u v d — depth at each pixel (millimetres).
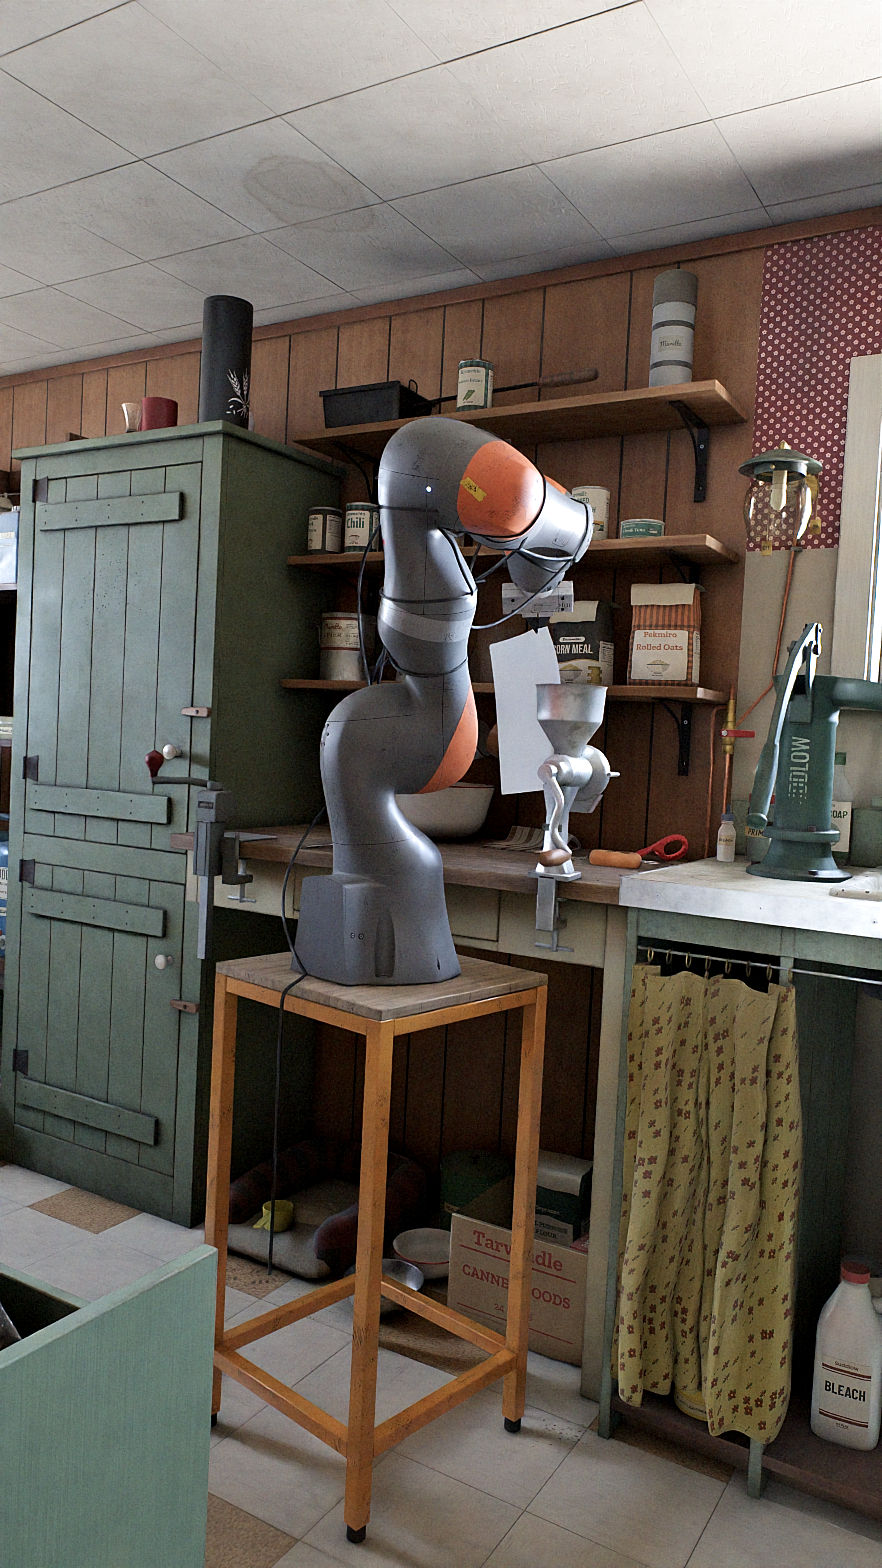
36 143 1971
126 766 2481
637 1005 1649
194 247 2368
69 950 2585
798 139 1838
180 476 2387
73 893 2575
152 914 2427
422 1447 1698
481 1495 1596
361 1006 1476
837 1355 1640
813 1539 1541
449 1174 2357
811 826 1788
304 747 2632
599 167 1958
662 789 2278
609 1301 1734
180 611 2391
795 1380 1789
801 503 2121
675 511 2258
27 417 3284
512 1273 1739
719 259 2206
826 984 1798
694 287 2088
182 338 2926
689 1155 1617
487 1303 2020
